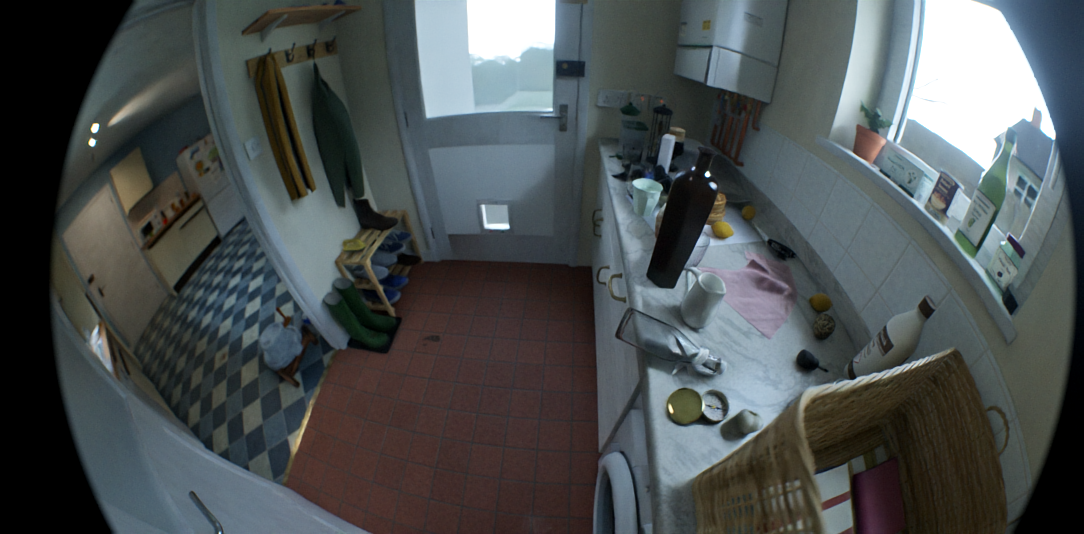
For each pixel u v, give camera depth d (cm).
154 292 121.8
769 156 85.0
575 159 150.8
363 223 153.1
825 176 58.4
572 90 125.2
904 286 33.8
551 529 90.6
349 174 126.6
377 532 78.5
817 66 49.8
